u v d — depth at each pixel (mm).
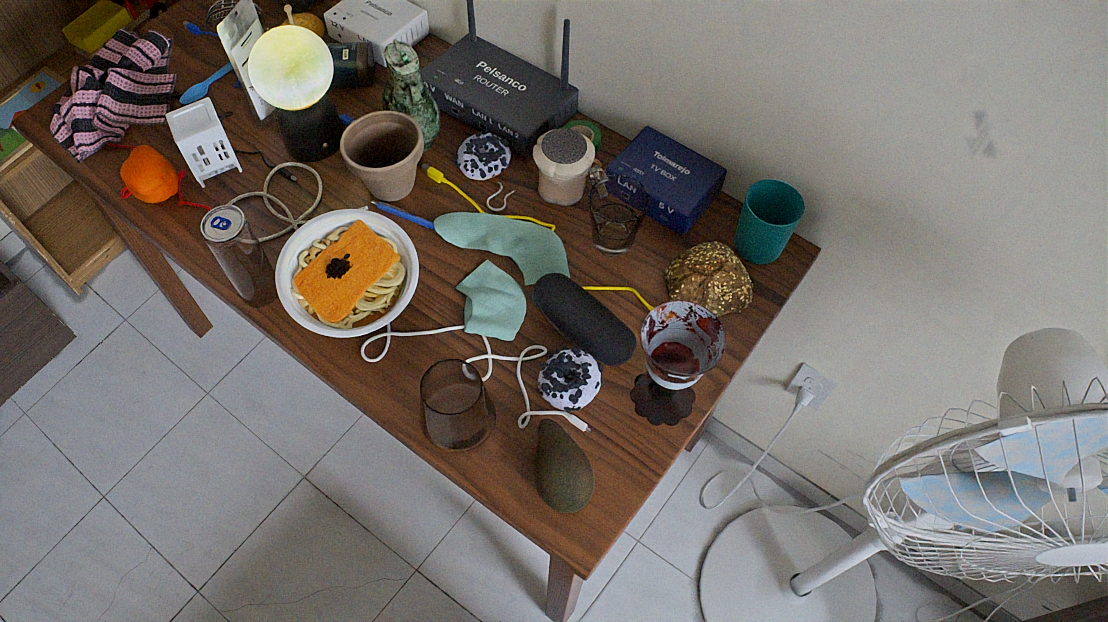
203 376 1809
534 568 1603
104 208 1399
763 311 1042
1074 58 674
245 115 1212
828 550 1593
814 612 1518
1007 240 877
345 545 1620
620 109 1160
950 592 1571
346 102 1225
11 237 1937
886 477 1428
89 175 1152
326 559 1605
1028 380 717
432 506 1666
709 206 1128
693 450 1733
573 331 987
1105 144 713
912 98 827
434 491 1682
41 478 1675
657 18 981
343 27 1246
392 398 975
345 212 1002
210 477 1688
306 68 1010
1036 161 779
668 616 1556
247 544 1616
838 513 1639
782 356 1364
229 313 1894
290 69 1000
